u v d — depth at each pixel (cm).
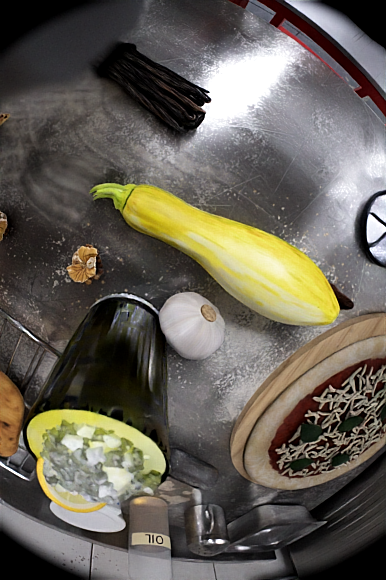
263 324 27.1
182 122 20.8
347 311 27.8
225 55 18.8
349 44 27.1
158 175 22.1
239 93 20.2
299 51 18.8
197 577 30.4
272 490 37.8
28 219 21.8
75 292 24.4
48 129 19.5
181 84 17.9
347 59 29.8
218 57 18.8
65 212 22.1
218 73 19.4
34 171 20.5
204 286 25.4
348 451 33.5
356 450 34.0
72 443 10.1
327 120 21.4
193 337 20.7
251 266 18.9
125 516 36.2
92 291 24.5
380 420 33.1
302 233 24.7
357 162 22.9
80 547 26.8
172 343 21.0
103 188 19.8
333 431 31.2
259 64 19.3
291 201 23.7
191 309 21.6
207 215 19.9
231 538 35.9
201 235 19.4
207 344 21.2
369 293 27.5
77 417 10.9
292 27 81.5
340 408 29.6
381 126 21.7
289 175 23.0
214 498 36.7
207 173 22.4
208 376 28.4
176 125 19.3
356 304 27.7
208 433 31.1
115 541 29.8
